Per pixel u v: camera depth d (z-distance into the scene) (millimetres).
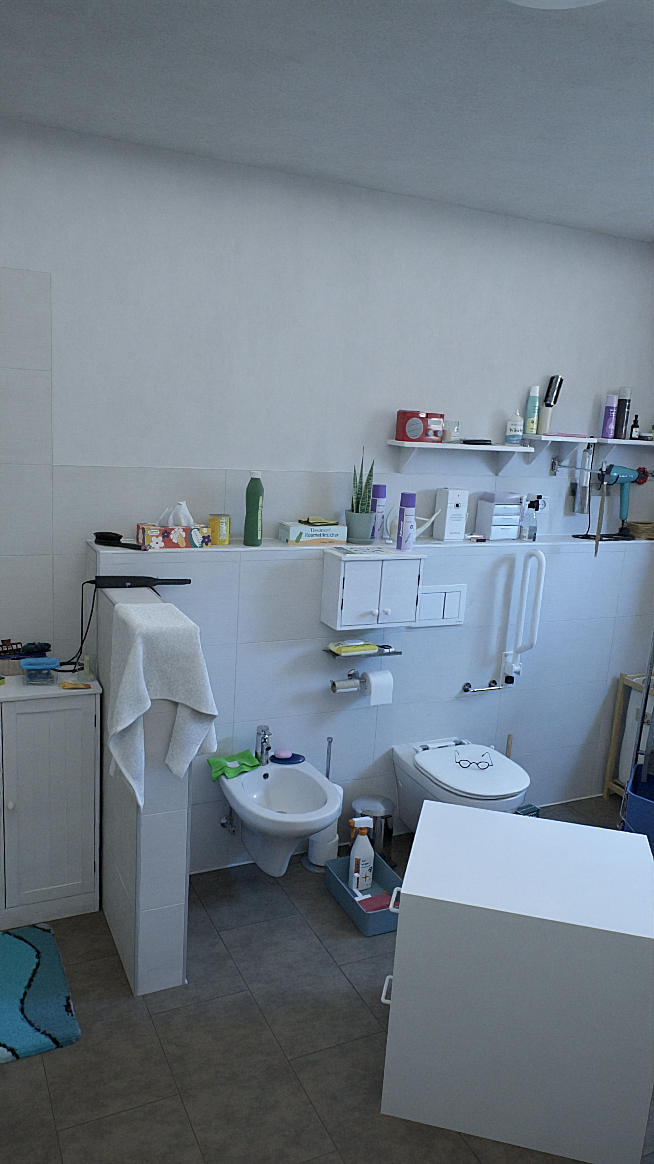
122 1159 1945
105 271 2718
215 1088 2161
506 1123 2044
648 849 2260
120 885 2587
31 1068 2186
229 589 2938
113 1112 2070
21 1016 2342
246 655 3023
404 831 3521
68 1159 1936
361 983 2589
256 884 3079
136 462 2895
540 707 3703
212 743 2364
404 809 3394
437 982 2011
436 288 3249
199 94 2198
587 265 3533
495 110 2174
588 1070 1968
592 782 3954
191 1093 2141
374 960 2700
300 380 3090
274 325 3002
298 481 3164
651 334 3765
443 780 3031
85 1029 2331
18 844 2688
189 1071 2210
